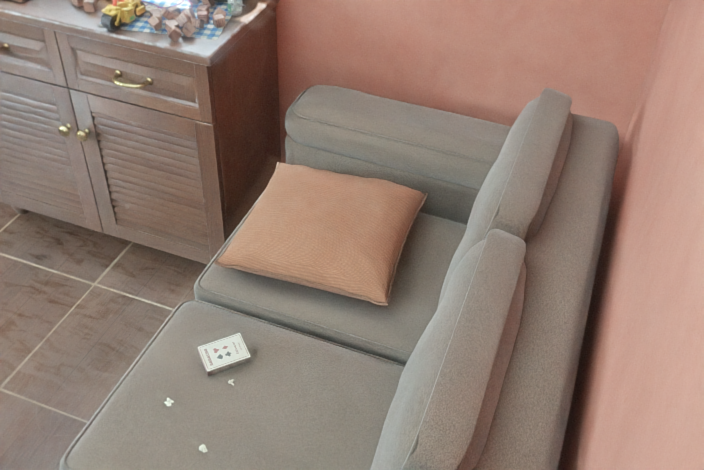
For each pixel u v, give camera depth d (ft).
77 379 6.696
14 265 7.733
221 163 6.608
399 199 5.943
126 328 7.156
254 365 5.113
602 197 4.750
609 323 3.790
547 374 3.651
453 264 4.934
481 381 3.369
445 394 3.276
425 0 6.364
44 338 7.035
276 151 7.768
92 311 7.301
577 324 3.949
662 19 5.772
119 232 7.634
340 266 5.386
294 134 6.532
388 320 5.475
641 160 4.474
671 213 2.775
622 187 5.312
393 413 3.614
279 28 7.053
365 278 5.350
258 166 7.419
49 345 6.971
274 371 5.069
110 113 6.621
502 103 6.704
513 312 3.813
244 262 5.533
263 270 5.522
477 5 6.228
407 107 6.489
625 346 3.009
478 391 3.328
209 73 5.985
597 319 4.470
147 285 7.586
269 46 6.919
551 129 4.893
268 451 4.633
